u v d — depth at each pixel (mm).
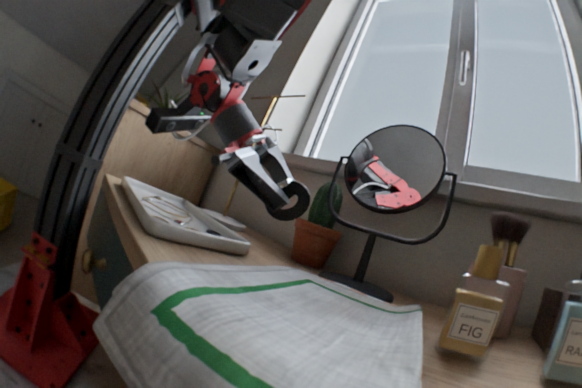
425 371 125
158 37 302
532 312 277
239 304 126
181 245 227
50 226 187
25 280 141
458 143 587
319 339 118
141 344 73
